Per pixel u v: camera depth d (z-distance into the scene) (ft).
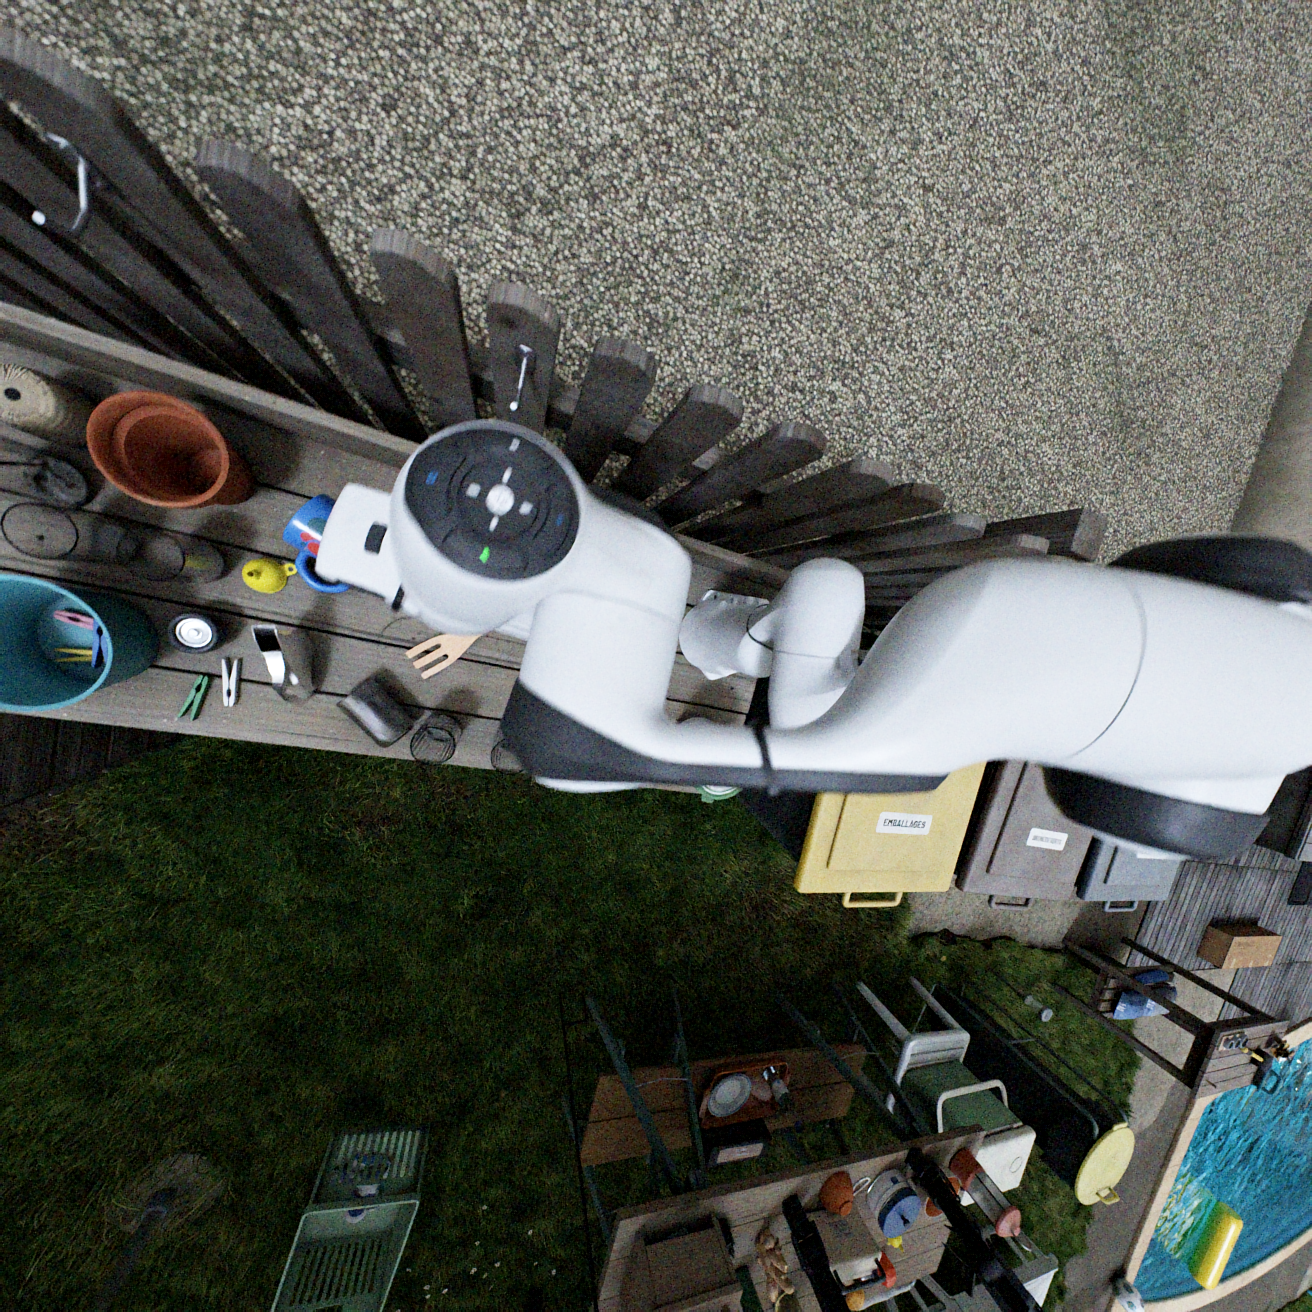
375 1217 5.745
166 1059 4.703
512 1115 6.058
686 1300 3.493
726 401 1.604
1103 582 0.664
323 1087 5.232
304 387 2.446
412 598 0.887
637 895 6.212
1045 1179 11.323
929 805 3.385
